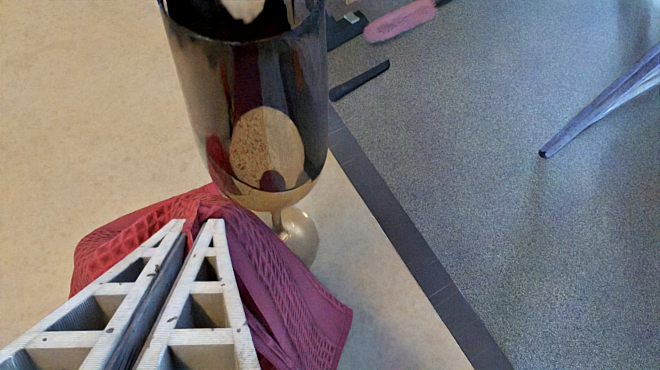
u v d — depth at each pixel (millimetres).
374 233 373
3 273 337
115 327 64
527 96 1410
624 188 1281
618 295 1134
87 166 382
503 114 1371
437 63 1446
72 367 62
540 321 1089
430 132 1321
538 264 1156
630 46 1546
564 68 1477
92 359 58
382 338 335
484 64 1459
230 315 67
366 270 358
